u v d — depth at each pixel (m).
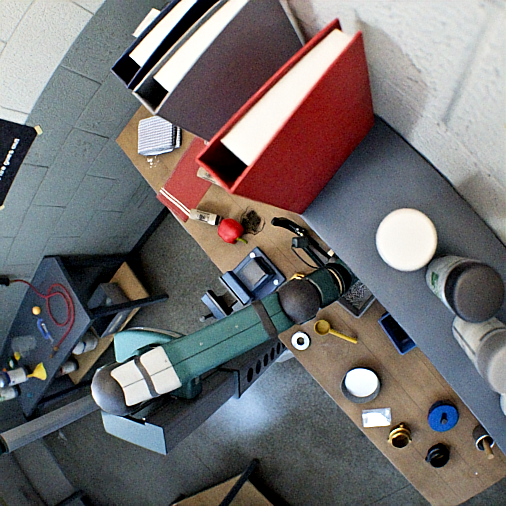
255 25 0.325
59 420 0.730
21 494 3.504
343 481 1.891
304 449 1.999
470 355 0.343
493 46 0.147
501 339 0.284
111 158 1.506
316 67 0.272
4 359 2.065
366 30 0.271
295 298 0.511
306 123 0.310
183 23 0.327
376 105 0.461
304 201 0.506
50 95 0.990
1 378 1.687
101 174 1.542
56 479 3.334
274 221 0.876
